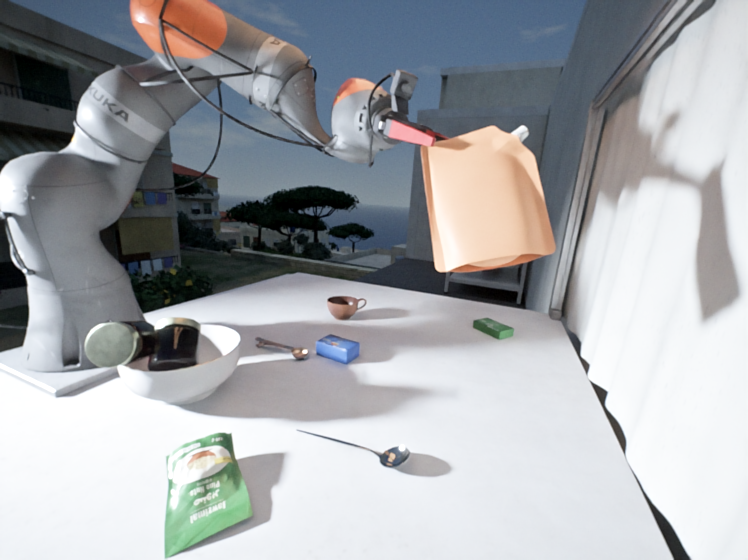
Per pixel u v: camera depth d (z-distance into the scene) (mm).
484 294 4464
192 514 393
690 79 590
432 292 4379
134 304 771
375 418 610
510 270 5123
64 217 605
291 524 401
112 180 695
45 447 488
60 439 505
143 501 416
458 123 6046
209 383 590
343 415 613
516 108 5640
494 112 5781
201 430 548
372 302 1318
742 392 353
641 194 691
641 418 526
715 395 389
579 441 585
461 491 465
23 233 590
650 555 392
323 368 778
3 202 574
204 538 372
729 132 441
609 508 453
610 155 996
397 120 509
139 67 638
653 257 597
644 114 761
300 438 546
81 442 503
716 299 399
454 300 1429
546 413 662
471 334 1054
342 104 623
